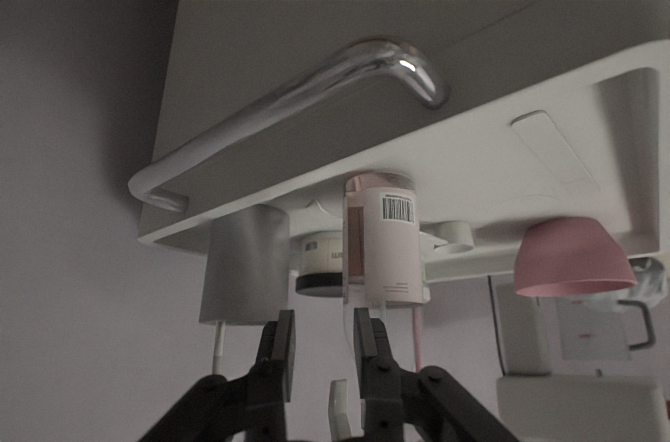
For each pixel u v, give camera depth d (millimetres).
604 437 519
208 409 124
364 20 213
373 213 247
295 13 260
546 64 137
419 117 168
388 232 242
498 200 315
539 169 261
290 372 158
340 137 197
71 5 378
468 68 158
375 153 185
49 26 359
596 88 179
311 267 387
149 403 365
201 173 282
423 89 151
